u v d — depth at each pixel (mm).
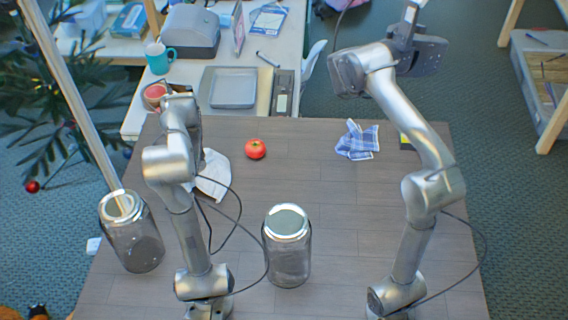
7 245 2233
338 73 812
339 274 1137
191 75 1845
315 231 1216
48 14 3501
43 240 2246
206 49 1861
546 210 2298
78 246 2221
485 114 2732
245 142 1421
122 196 1040
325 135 1433
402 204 1264
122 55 2768
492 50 3116
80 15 3049
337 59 819
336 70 833
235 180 1329
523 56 3017
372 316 1051
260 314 1077
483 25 3299
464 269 1138
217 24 1912
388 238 1198
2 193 2433
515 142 2588
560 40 3170
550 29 3253
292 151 1394
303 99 2846
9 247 2225
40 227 2294
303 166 1356
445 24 3316
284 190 1302
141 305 1096
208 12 1903
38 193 2428
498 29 3265
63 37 2896
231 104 1627
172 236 1215
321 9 3423
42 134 2701
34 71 3071
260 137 1433
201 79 1760
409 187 713
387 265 1149
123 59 2802
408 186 715
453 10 3426
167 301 1101
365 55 759
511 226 2244
